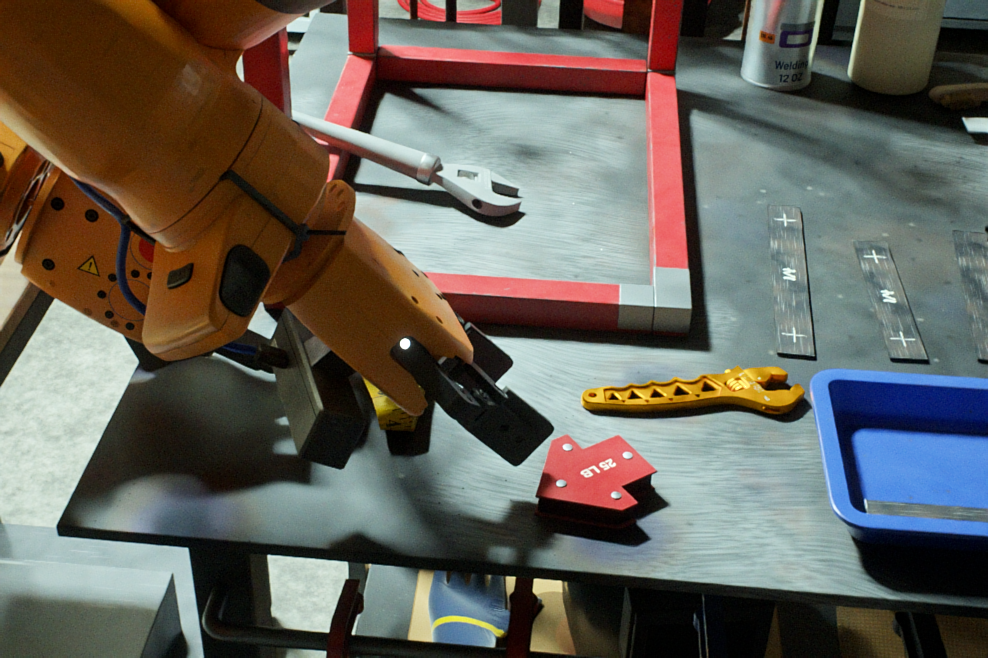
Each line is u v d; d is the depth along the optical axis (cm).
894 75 125.9
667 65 124.1
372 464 84.1
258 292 63.8
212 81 63.8
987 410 87.6
